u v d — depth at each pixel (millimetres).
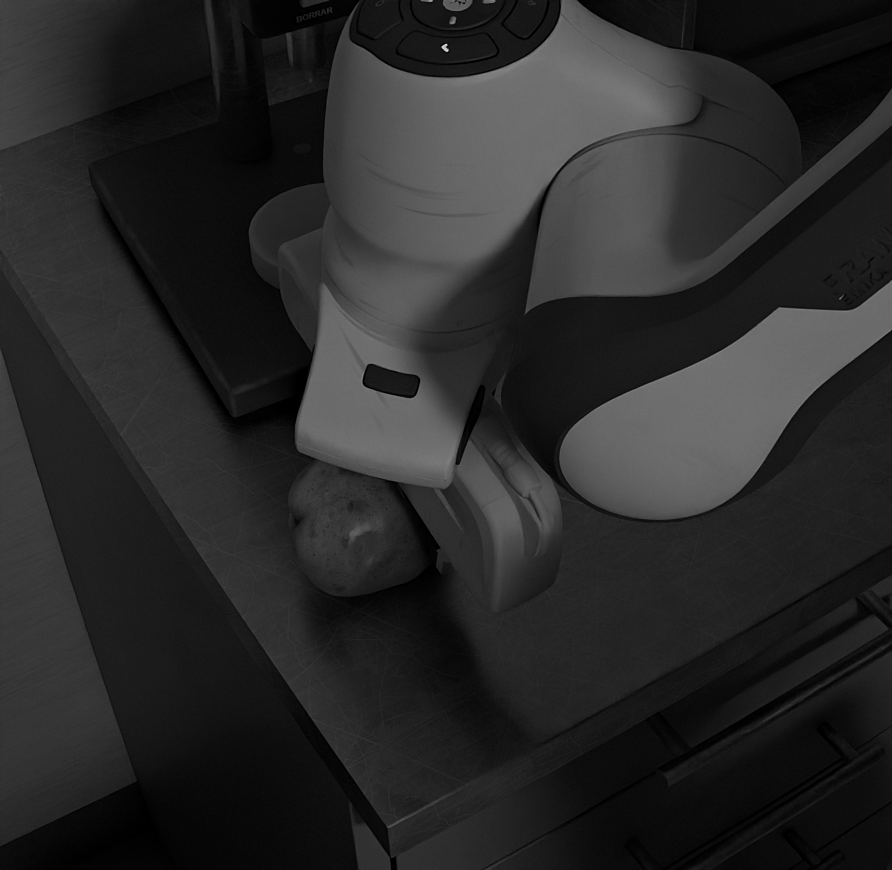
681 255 486
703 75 536
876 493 819
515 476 626
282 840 954
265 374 857
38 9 1022
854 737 1060
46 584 1379
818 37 1088
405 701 734
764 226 446
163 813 1536
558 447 499
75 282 964
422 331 592
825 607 793
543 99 509
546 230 535
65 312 944
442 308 583
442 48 494
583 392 483
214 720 988
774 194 524
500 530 638
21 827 1583
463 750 714
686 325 460
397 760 711
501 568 652
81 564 1270
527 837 866
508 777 717
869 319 446
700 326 459
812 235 428
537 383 494
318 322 607
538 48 495
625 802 909
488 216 540
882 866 1319
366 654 755
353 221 557
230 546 806
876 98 1093
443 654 754
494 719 726
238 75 952
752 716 839
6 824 1566
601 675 742
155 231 953
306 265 699
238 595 783
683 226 498
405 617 770
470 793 707
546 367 489
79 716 1521
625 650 752
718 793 983
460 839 822
